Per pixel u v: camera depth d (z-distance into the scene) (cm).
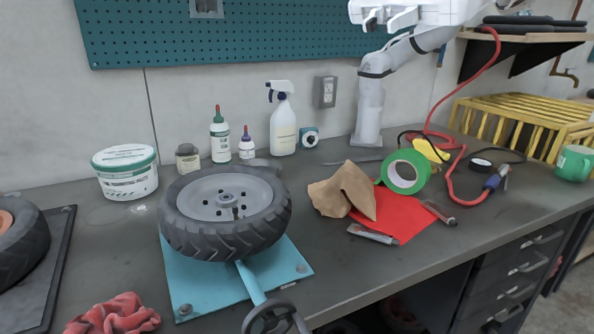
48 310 50.0
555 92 190.1
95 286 55.8
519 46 122.2
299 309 52.1
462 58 142.3
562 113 124.3
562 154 95.8
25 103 79.3
